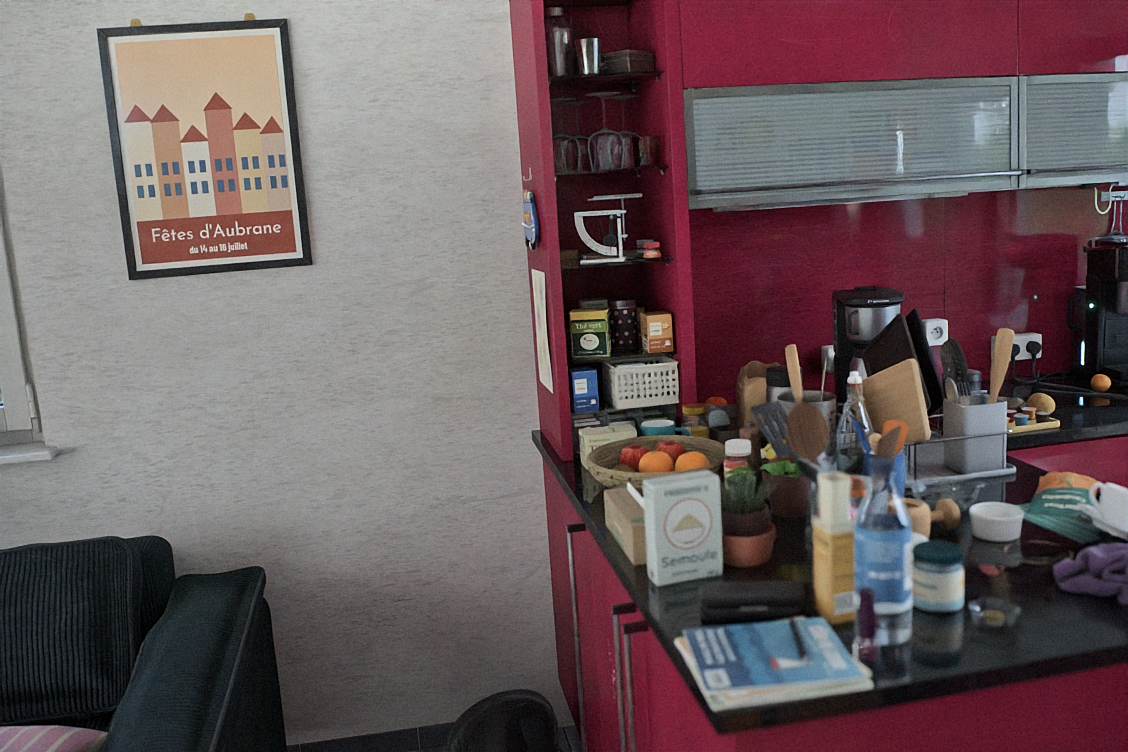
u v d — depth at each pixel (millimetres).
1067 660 1316
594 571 2147
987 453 2095
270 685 2432
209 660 2072
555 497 2619
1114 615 1417
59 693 2217
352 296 2644
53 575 2275
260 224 2563
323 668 2796
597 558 2097
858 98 2781
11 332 2547
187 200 2521
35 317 2509
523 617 2878
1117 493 1654
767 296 2845
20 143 2436
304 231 2577
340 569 2758
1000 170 2527
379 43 2552
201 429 2629
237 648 2159
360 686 2824
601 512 2042
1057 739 1353
